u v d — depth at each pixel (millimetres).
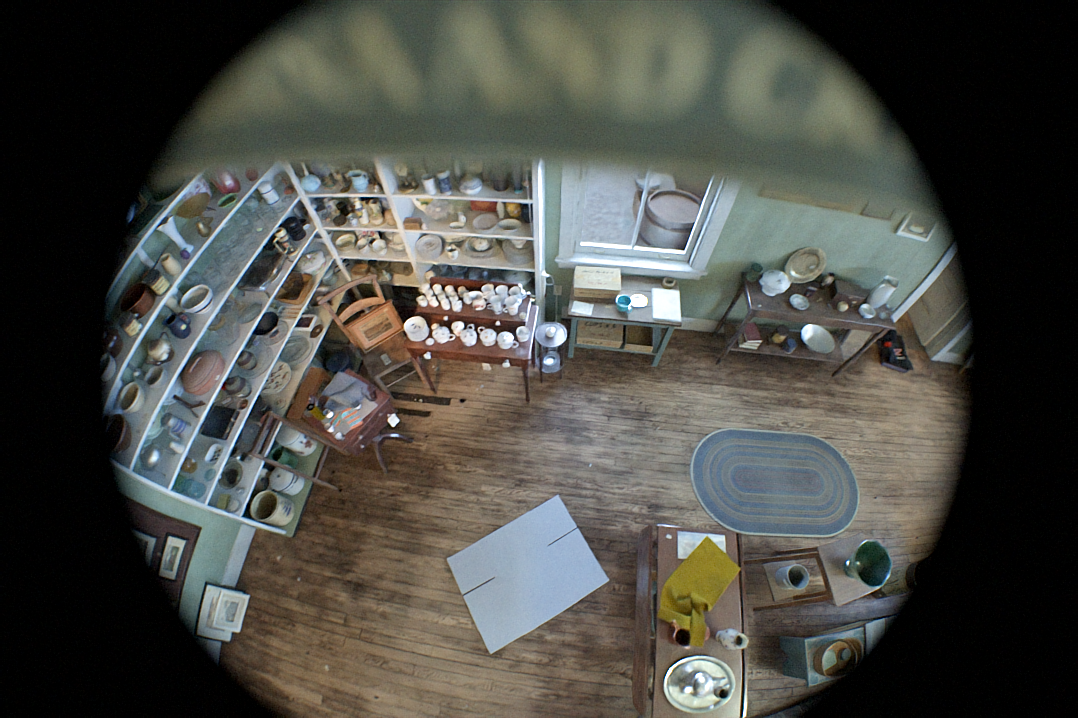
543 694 2082
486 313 2552
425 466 2855
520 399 3141
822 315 2581
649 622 1702
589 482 2772
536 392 3174
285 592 2372
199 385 1850
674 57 187
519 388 3197
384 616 2315
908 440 2848
